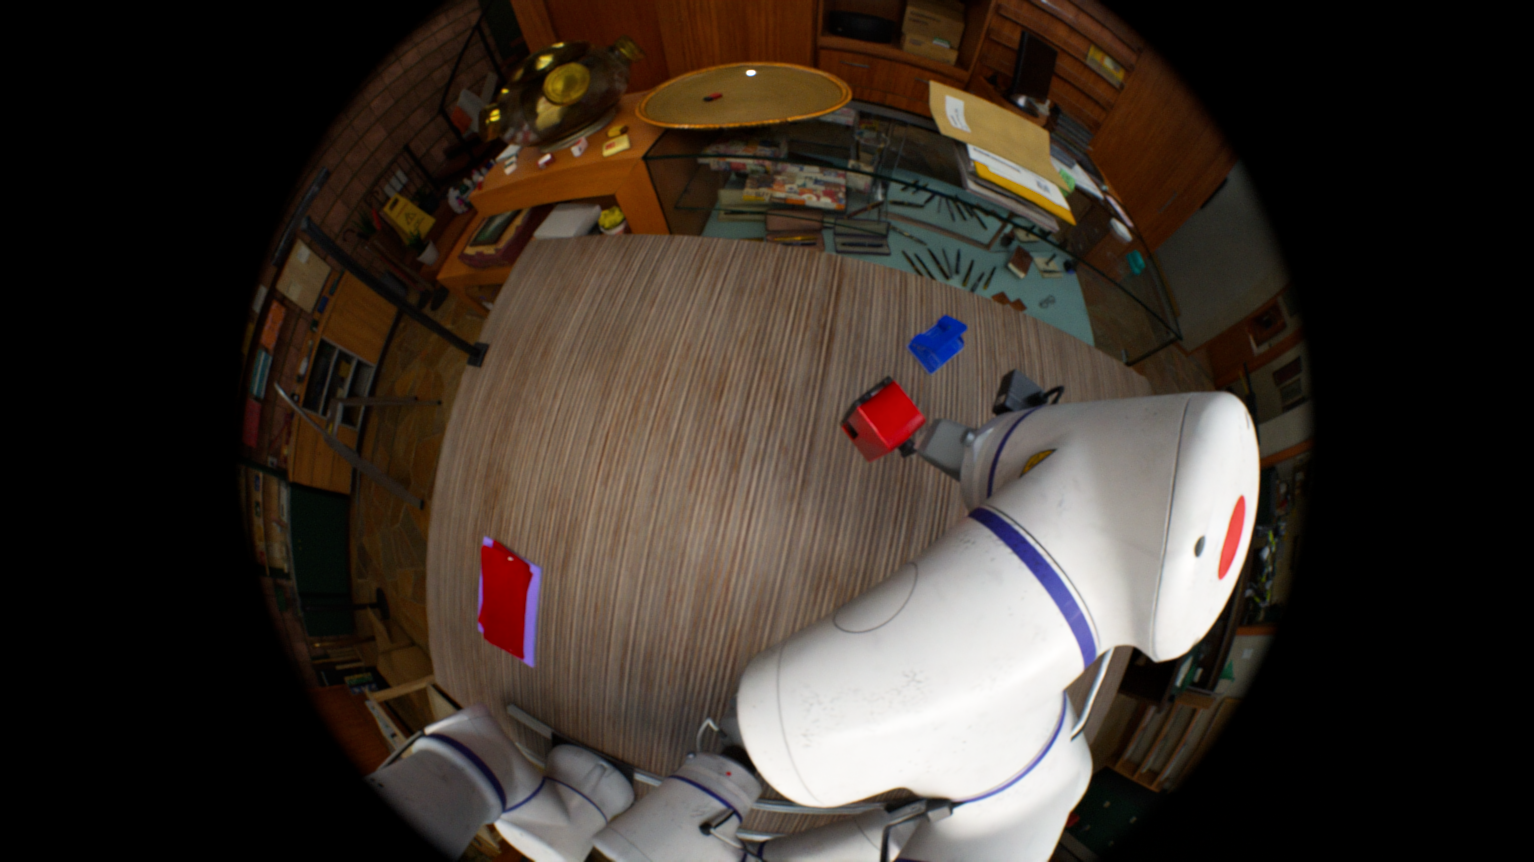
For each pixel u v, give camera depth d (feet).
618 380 1.888
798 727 0.304
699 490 1.743
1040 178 1.373
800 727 0.303
